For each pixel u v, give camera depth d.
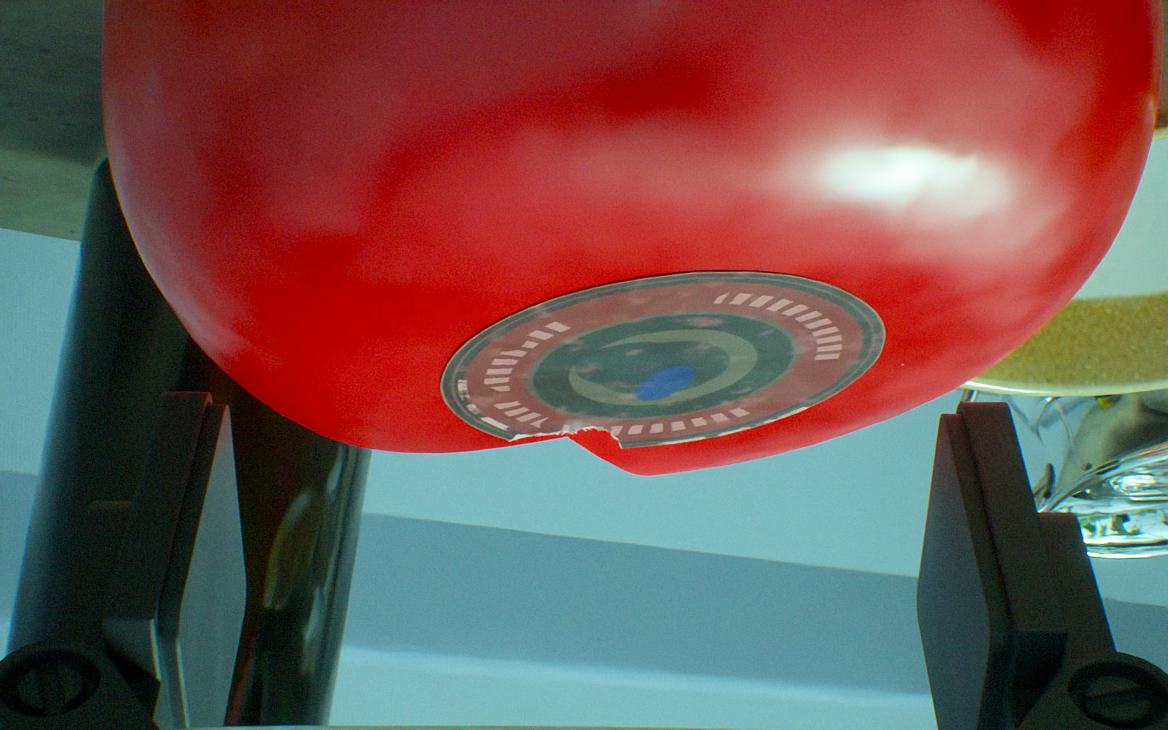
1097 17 0.272
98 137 0.472
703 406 0.316
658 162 0.256
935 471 0.249
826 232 0.270
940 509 0.245
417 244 0.266
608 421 0.318
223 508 0.243
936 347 0.307
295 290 0.279
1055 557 0.235
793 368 0.307
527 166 0.256
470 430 0.316
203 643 0.230
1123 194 0.296
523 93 0.251
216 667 0.239
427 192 0.260
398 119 0.255
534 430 0.317
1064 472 0.507
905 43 0.254
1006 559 0.222
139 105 0.281
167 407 0.241
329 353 0.290
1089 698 0.211
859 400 0.323
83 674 0.213
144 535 0.223
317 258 0.272
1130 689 0.211
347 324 0.283
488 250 0.266
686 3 0.247
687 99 0.251
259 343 0.294
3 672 0.210
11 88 0.452
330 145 0.260
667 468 0.343
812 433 0.335
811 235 0.270
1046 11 0.264
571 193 0.258
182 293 0.296
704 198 0.261
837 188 0.263
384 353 0.289
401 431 0.315
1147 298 0.469
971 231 0.278
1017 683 0.217
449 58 0.251
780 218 0.265
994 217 0.277
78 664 0.214
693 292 0.279
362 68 0.254
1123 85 0.280
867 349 0.303
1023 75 0.264
